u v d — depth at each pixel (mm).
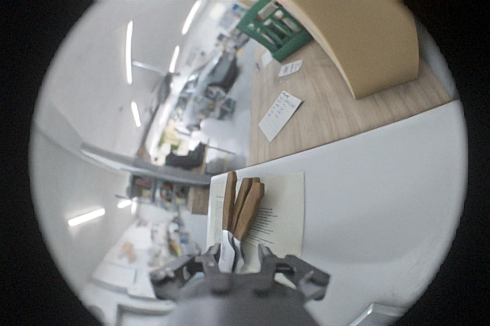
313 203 122
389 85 98
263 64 519
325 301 57
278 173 176
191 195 1571
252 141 435
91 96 630
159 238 3450
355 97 163
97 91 724
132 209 3959
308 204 127
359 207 80
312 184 129
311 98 265
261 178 201
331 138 211
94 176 1130
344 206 93
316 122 245
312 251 102
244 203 184
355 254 65
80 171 692
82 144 586
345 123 188
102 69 598
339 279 63
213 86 3147
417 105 57
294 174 152
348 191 94
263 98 443
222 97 3603
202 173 1723
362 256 58
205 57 5032
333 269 74
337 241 86
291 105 316
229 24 3322
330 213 103
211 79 2925
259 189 165
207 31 3565
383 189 64
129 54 1037
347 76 129
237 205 199
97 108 886
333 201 104
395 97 96
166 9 909
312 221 116
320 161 128
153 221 5277
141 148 4569
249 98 2250
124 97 1695
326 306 52
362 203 79
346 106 188
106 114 1223
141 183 1394
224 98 3654
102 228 1202
